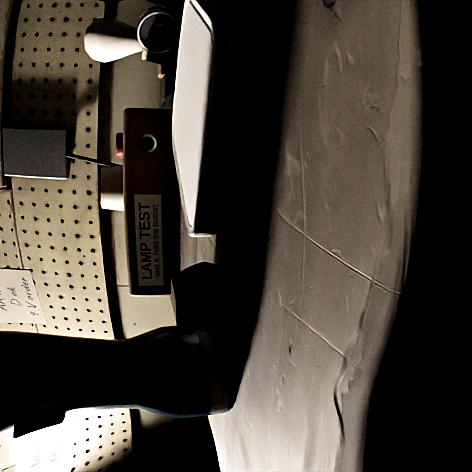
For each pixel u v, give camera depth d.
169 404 0.123
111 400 0.122
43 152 0.489
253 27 0.122
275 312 0.094
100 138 0.545
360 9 0.062
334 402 0.057
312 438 0.063
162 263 0.299
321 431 0.060
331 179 0.071
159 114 0.299
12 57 0.496
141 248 0.293
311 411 0.065
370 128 0.059
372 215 0.057
